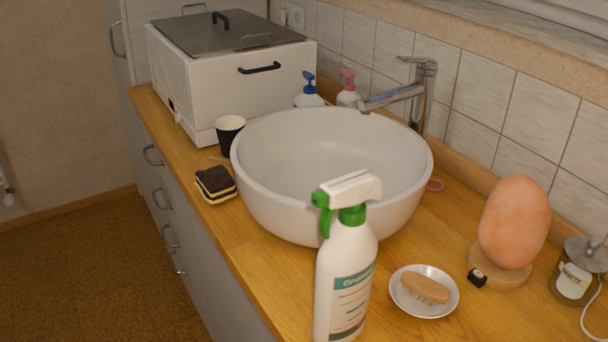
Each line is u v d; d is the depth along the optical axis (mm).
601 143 670
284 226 714
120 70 1685
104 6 1725
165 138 1134
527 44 752
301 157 999
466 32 873
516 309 654
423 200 915
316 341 594
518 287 690
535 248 645
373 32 1136
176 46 1063
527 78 773
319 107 983
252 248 780
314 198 446
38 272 1816
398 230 771
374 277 723
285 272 730
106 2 1626
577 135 710
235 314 964
